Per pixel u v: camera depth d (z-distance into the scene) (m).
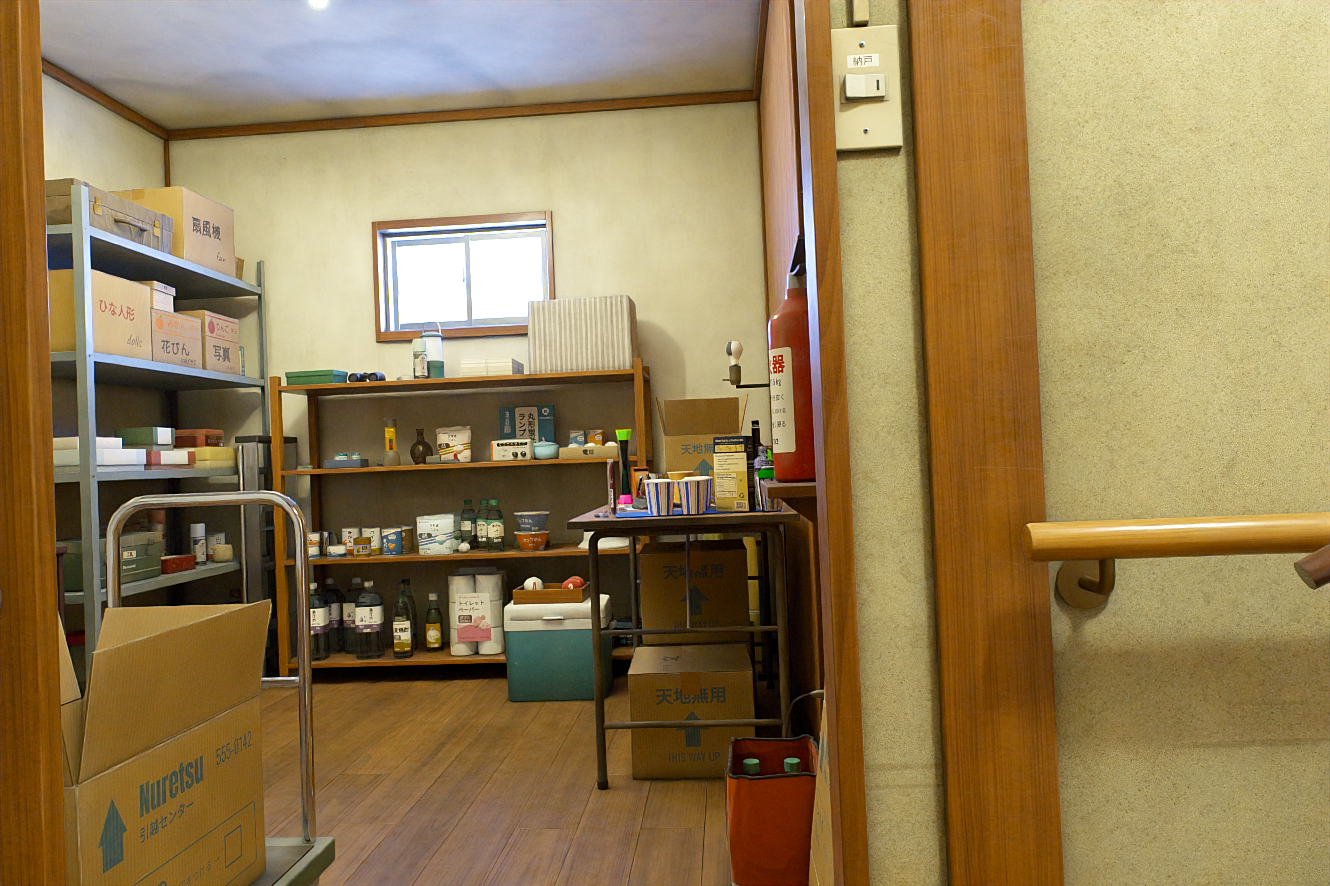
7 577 1.014
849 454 1.003
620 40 3.878
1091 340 1.000
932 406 0.995
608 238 4.530
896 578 1.010
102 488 4.109
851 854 0.996
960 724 0.987
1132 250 0.998
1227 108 0.993
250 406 4.645
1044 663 0.982
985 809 0.984
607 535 2.713
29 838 1.008
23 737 1.010
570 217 4.544
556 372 4.191
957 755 0.987
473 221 4.565
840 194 1.021
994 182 0.993
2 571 1.014
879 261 1.017
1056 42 1.007
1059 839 0.979
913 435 1.011
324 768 3.000
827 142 1.009
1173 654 0.989
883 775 1.008
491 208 4.573
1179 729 0.987
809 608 2.864
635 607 3.812
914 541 1.010
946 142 0.998
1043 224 1.005
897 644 1.009
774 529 2.678
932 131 0.999
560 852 2.280
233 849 1.687
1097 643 0.995
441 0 3.483
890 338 1.015
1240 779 0.982
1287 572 0.982
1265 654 0.982
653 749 2.766
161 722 1.490
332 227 4.628
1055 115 1.006
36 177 1.037
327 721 3.563
